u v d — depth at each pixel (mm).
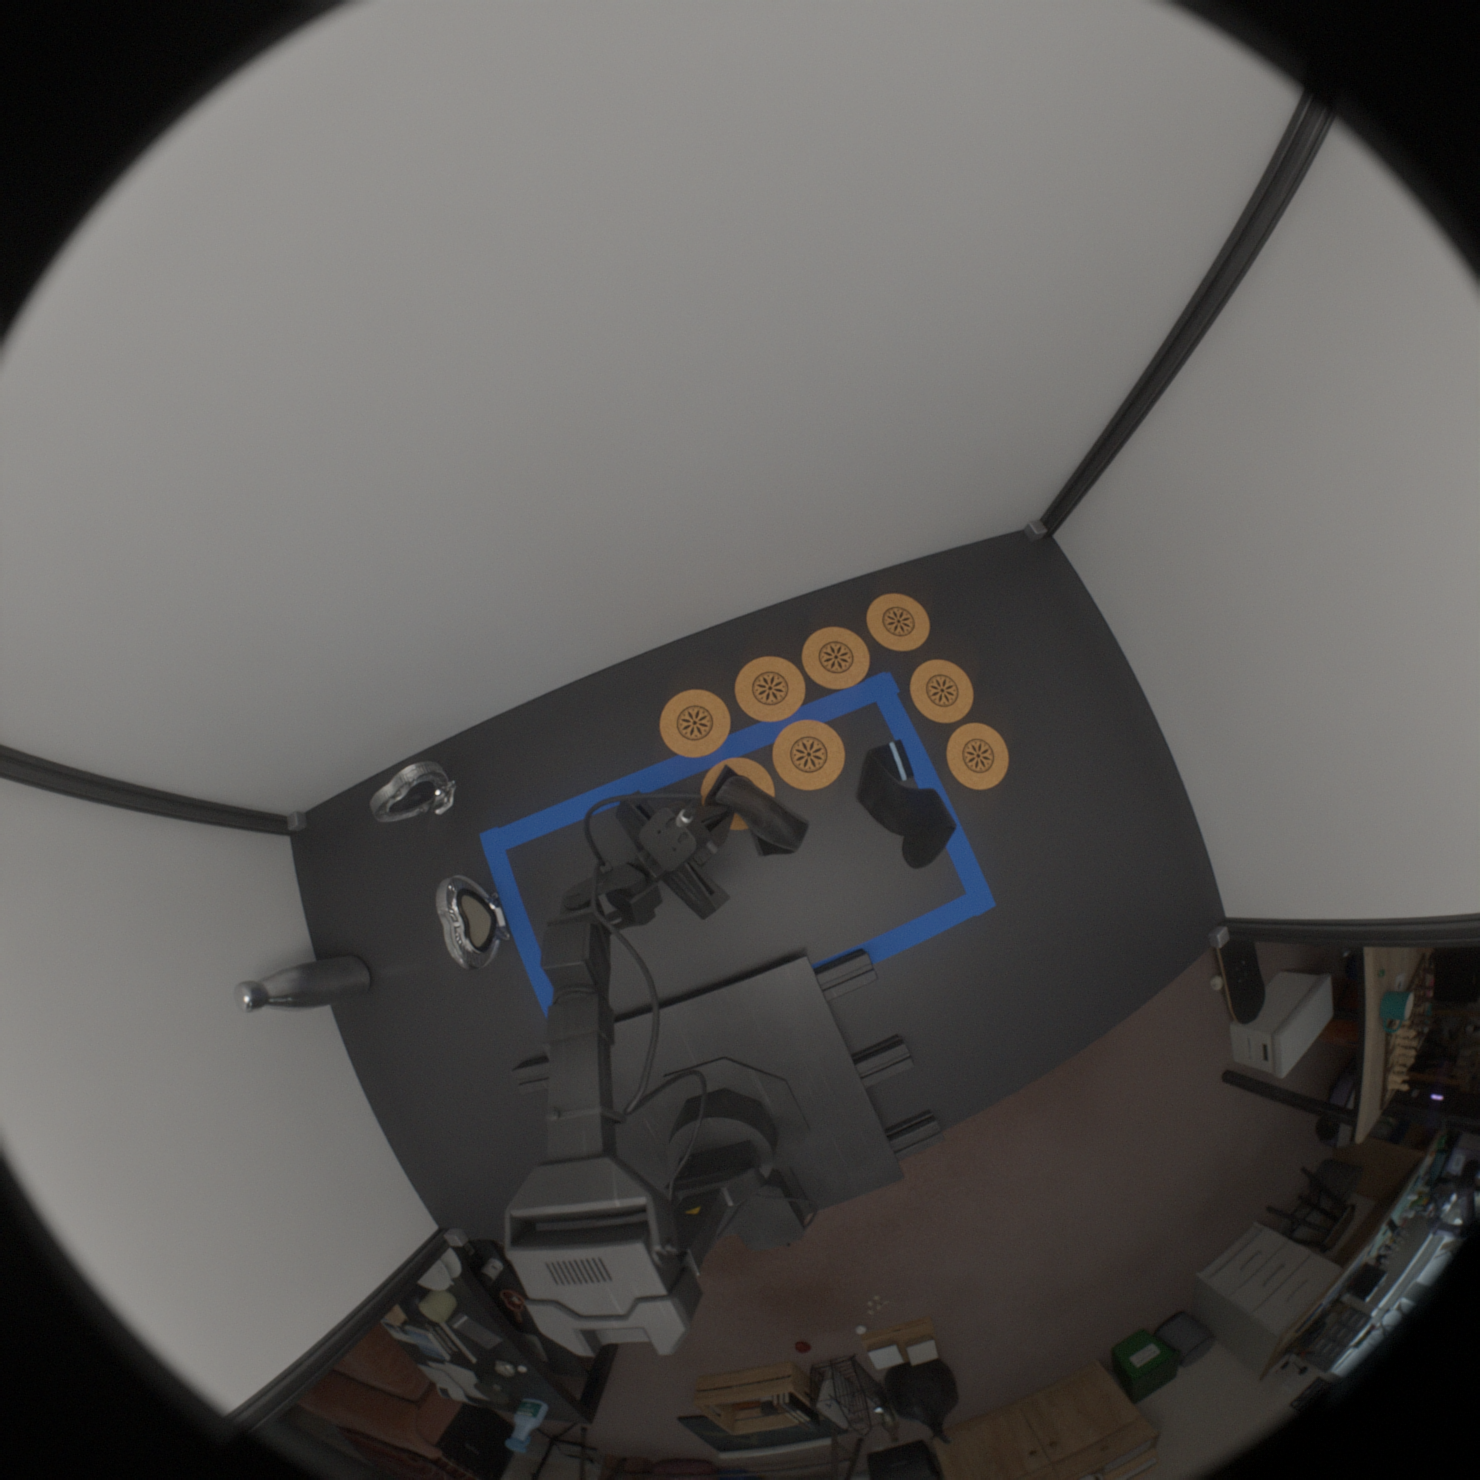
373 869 659
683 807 431
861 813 679
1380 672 273
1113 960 621
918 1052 601
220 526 208
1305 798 429
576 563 483
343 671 442
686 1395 826
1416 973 483
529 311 215
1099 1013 602
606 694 720
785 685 719
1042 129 121
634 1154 527
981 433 495
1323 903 405
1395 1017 427
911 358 359
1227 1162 1009
